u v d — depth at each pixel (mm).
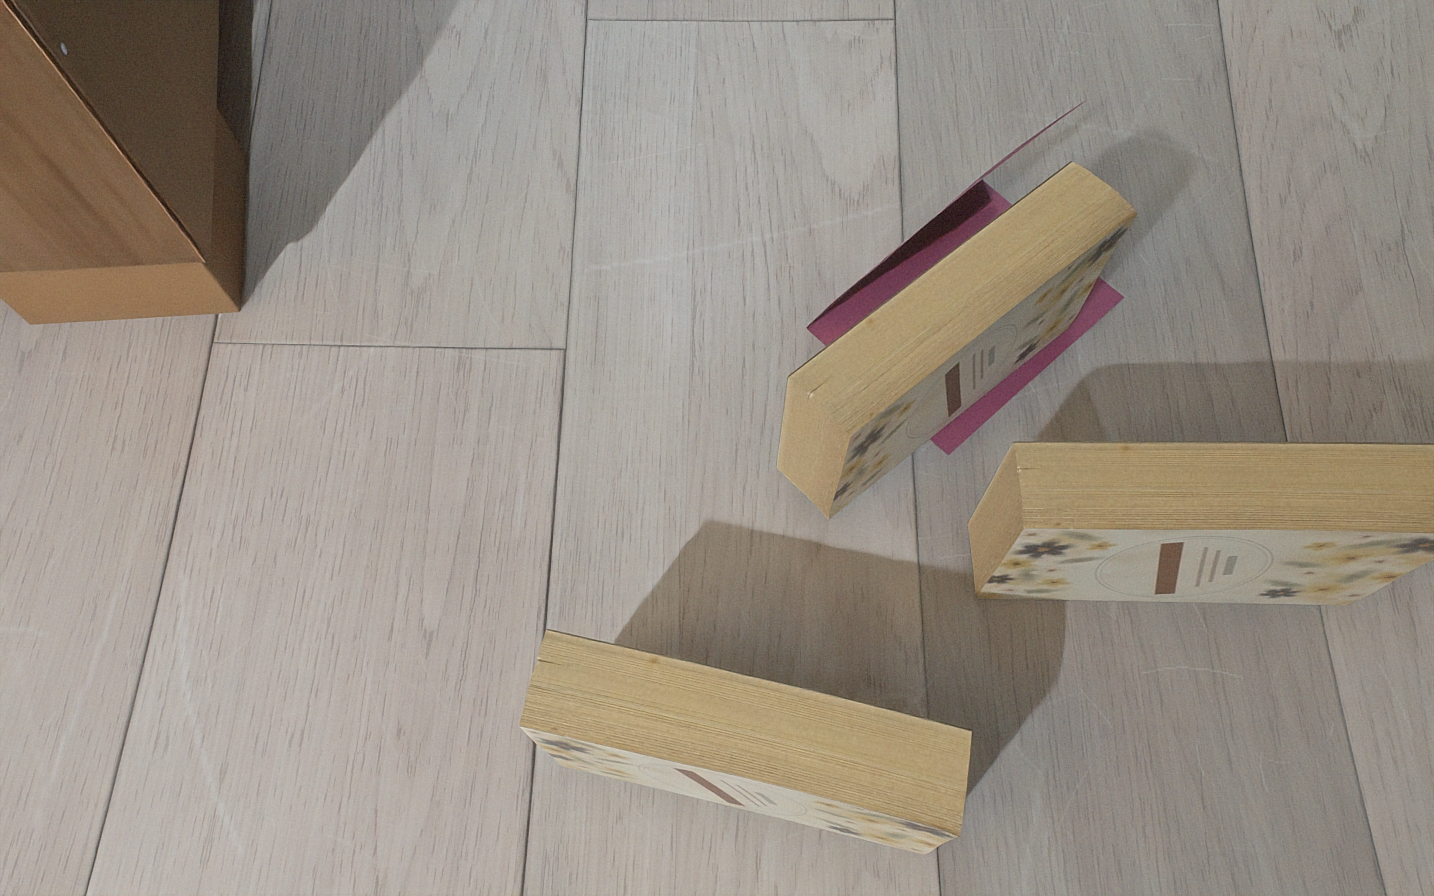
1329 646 590
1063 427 635
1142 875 549
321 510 620
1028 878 548
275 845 556
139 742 576
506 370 652
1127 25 738
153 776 569
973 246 549
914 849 534
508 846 554
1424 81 716
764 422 638
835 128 713
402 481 626
